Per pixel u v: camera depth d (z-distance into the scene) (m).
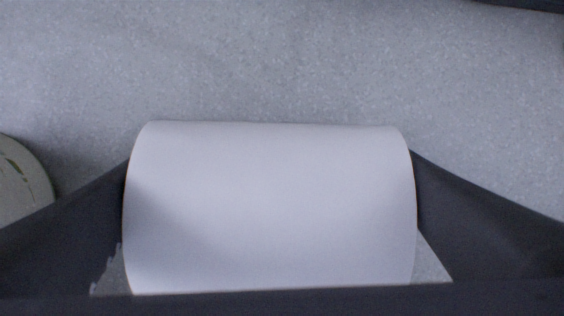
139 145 0.121
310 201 0.114
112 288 0.171
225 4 0.174
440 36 0.176
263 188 0.115
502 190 0.175
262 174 0.116
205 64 0.174
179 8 0.174
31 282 0.072
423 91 0.175
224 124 0.133
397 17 0.176
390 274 0.117
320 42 0.175
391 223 0.114
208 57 0.174
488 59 0.176
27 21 0.172
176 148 0.120
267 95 0.174
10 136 0.171
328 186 0.115
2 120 0.171
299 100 0.174
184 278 0.118
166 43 0.173
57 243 0.082
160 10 0.174
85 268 0.091
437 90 0.175
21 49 0.172
